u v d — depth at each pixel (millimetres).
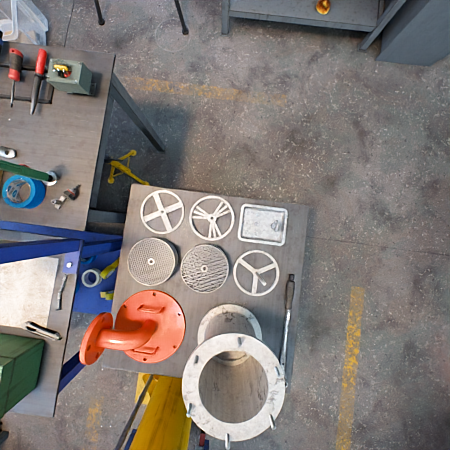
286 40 1590
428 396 1414
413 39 1379
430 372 1424
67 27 1613
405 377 1423
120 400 1430
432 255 1475
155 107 1564
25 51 751
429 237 1484
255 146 1538
